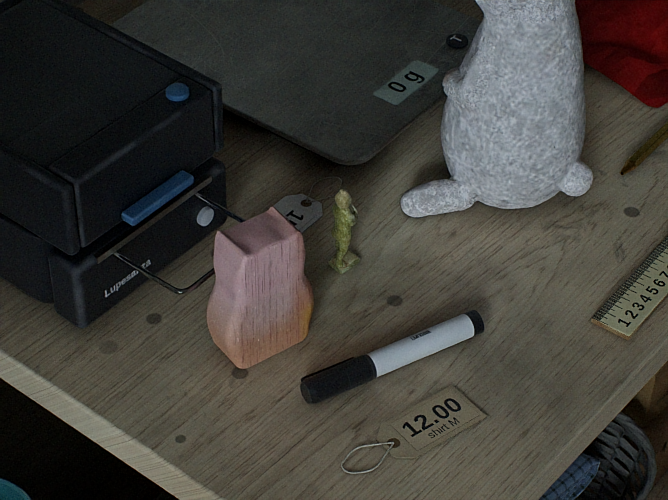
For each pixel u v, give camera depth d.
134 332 1.120
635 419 1.837
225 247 1.043
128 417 1.062
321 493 1.018
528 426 1.062
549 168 1.179
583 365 1.103
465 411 1.068
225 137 1.280
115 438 1.060
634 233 1.203
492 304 1.146
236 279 1.041
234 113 1.272
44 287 1.117
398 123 1.257
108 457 1.825
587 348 1.115
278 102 1.274
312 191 1.233
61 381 1.085
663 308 1.145
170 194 1.102
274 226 1.054
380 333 1.123
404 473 1.031
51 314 1.131
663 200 1.232
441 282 1.161
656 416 1.849
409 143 1.278
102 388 1.081
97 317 1.117
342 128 1.251
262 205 1.220
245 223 1.058
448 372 1.096
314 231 1.199
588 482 1.734
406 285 1.158
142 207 1.089
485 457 1.042
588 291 1.157
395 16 1.364
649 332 1.127
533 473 1.033
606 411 1.085
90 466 1.803
